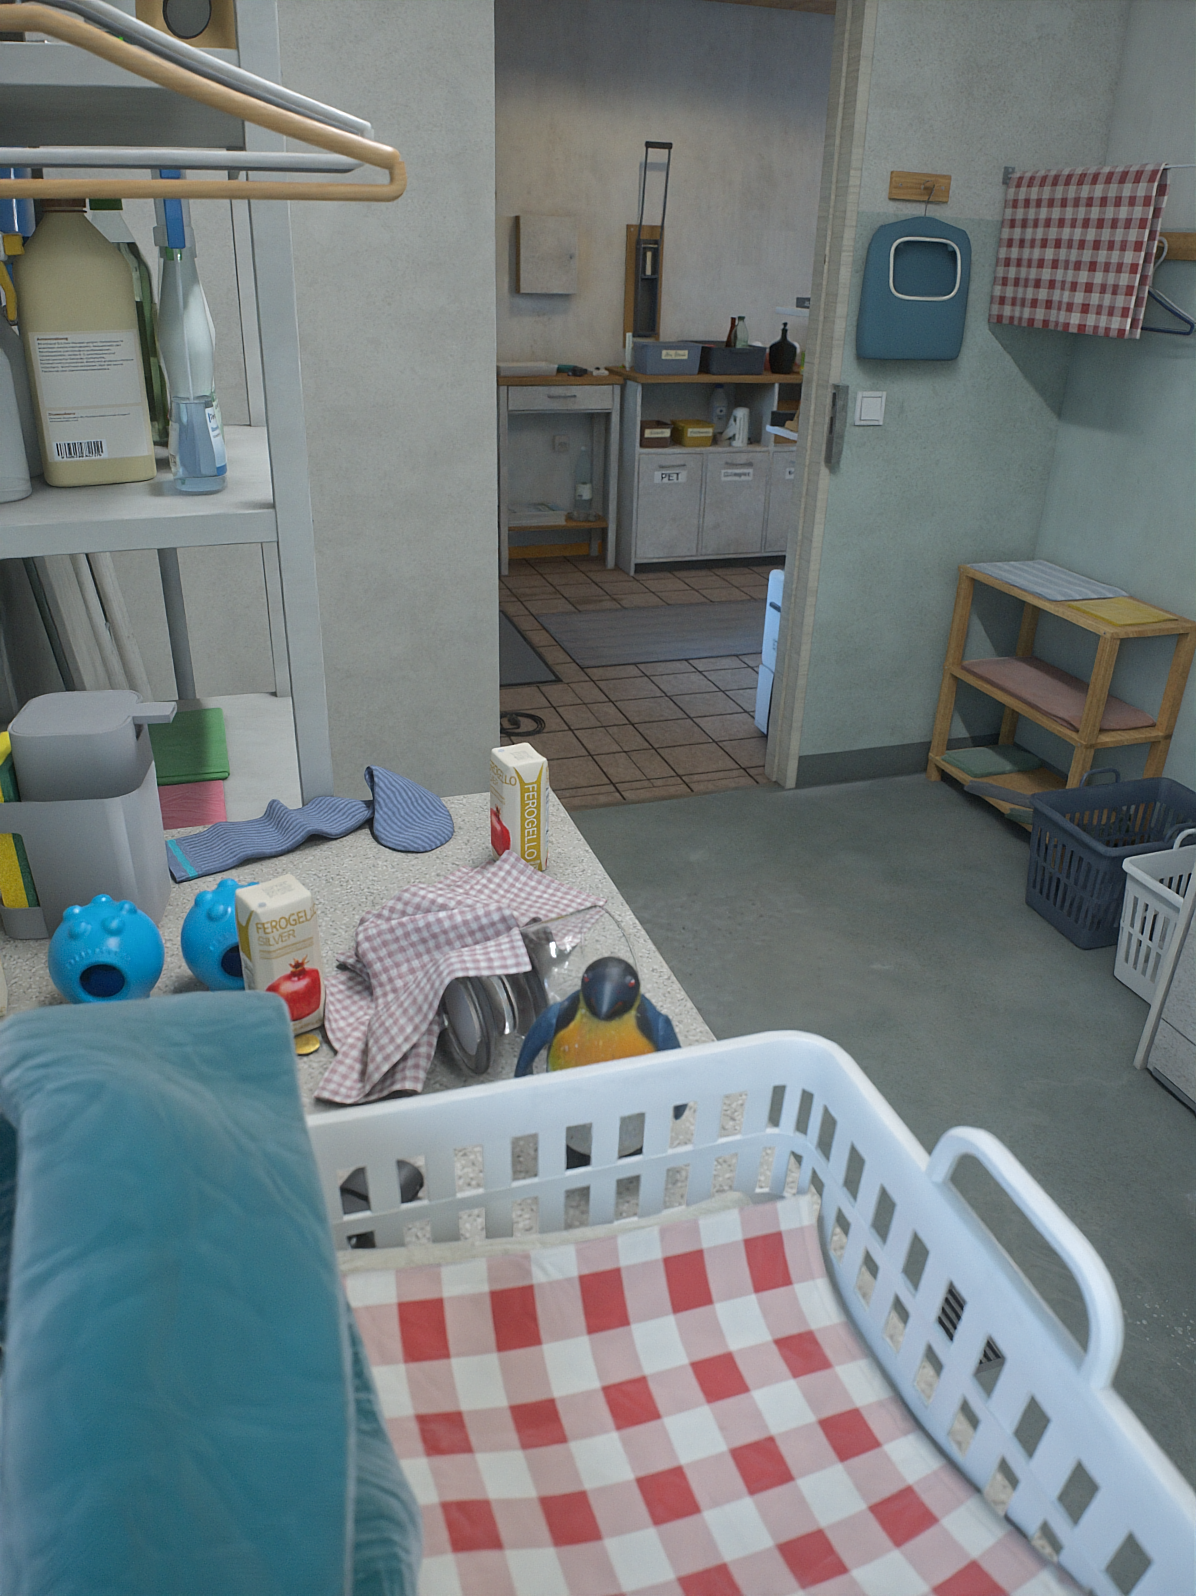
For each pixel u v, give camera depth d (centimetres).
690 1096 56.4
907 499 292.1
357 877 94.1
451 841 100.2
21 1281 33.6
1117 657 286.9
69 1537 27.8
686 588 508.2
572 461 538.6
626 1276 52.2
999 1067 211.7
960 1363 46.2
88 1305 32.5
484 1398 47.3
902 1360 50.5
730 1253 54.1
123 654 176.6
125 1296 33.0
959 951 247.3
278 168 71.8
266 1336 35.0
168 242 88.7
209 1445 31.6
